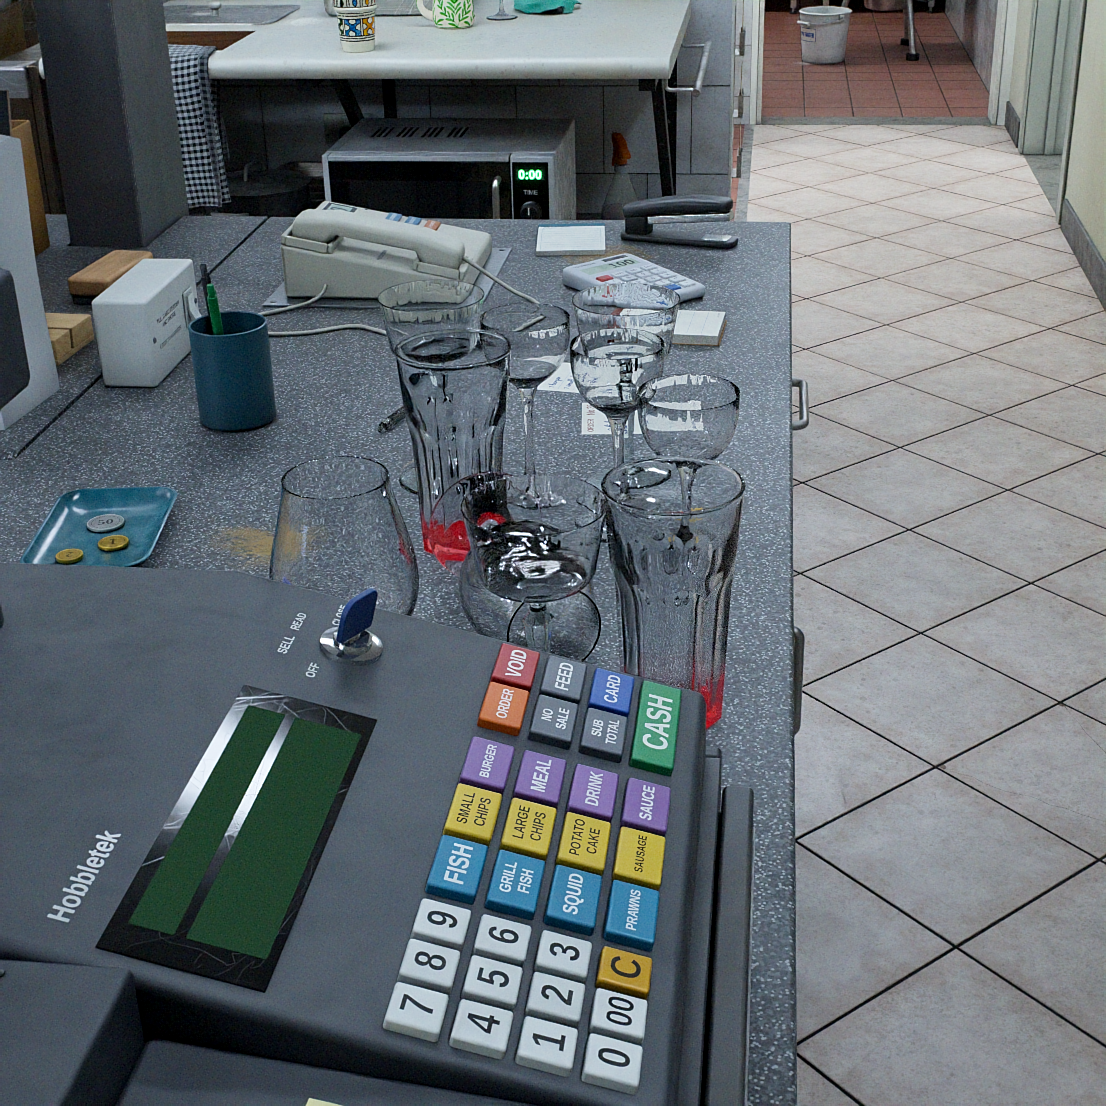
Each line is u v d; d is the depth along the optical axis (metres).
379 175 3.224
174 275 1.695
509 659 0.805
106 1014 0.551
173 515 1.382
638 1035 0.601
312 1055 0.581
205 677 0.743
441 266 1.866
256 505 1.396
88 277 1.893
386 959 0.612
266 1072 0.574
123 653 0.757
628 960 0.635
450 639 0.819
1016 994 2.116
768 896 0.914
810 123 6.766
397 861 0.662
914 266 4.960
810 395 4.025
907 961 2.177
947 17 9.124
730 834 0.805
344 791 0.692
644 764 0.756
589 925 0.648
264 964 0.595
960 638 2.941
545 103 3.868
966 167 6.046
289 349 1.751
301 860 0.648
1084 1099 1.952
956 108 6.972
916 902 2.285
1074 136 5.152
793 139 6.521
